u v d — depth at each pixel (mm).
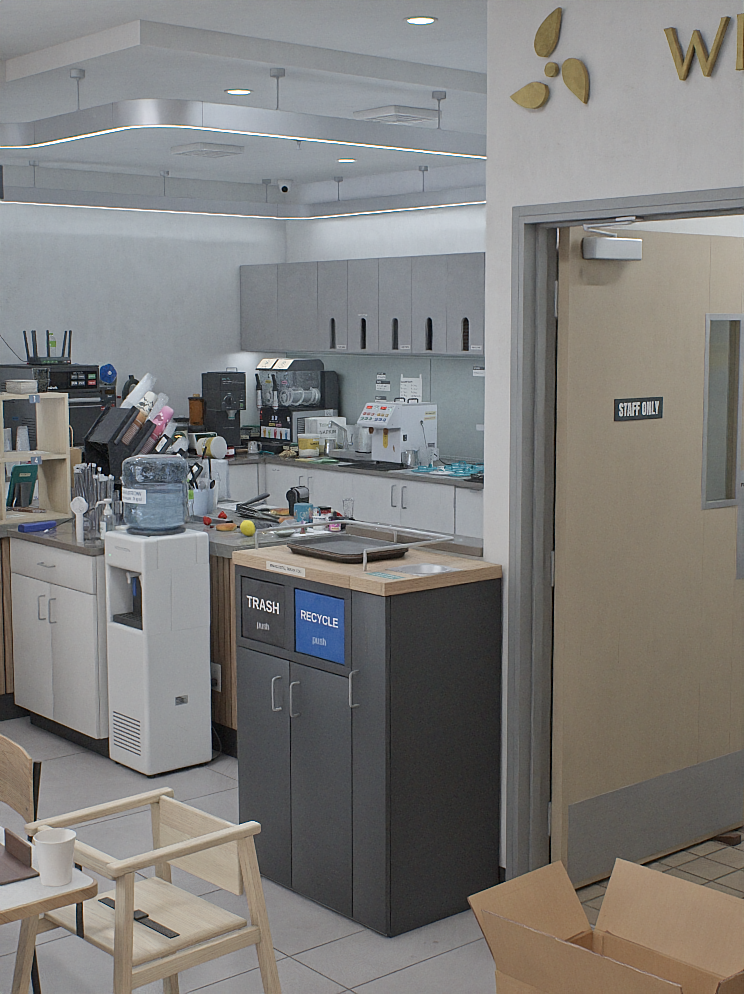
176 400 10347
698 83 3754
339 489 9169
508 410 4370
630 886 3908
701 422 4802
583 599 4490
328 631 4342
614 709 4637
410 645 4203
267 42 5726
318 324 9934
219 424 10133
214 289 10475
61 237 9648
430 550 4689
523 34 4207
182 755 5829
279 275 10230
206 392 10225
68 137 5935
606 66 3981
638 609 4672
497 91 4303
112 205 9492
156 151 8656
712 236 4753
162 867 3389
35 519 6588
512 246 4289
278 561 4493
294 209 10408
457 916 4411
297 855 4549
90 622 5910
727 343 5024
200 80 6150
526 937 3500
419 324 9148
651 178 3893
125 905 2899
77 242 9728
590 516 4478
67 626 6065
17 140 6222
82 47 5680
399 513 8743
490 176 4353
